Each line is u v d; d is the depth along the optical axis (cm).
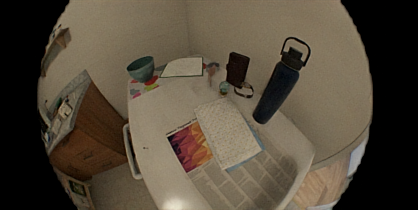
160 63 98.9
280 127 30.5
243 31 43.7
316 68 21.6
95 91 60.2
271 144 26.6
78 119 29.8
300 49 24.6
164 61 100.3
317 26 13.6
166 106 38.3
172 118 34.6
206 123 31.7
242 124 30.6
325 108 21.8
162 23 71.8
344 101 12.5
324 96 21.5
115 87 80.3
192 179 21.2
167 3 59.9
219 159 24.1
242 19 39.7
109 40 51.3
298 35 22.4
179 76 51.1
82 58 39.6
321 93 22.5
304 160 20.0
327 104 20.7
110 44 54.1
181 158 25.2
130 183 67.8
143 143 27.5
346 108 11.7
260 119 30.6
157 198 16.3
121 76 78.9
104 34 44.7
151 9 56.7
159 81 49.2
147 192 65.2
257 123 32.5
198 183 20.4
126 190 60.1
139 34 66.4
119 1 34.4
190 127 32.2
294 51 14.6
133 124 32.1
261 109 28.6
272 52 36.7
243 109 36.9
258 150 24.3
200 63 60.5
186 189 19.1
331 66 15.3
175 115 35.4
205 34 71.1
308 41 20.0
